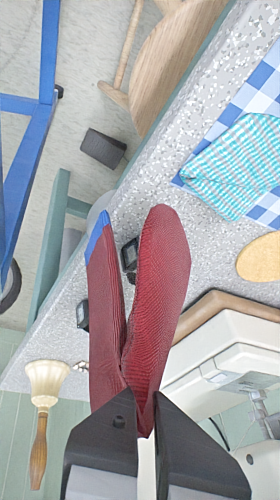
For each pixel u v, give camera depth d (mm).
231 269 349
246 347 315
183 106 220
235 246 322
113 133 1012
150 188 267
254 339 331
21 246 1365
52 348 468
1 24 792
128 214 286
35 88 904
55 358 493
